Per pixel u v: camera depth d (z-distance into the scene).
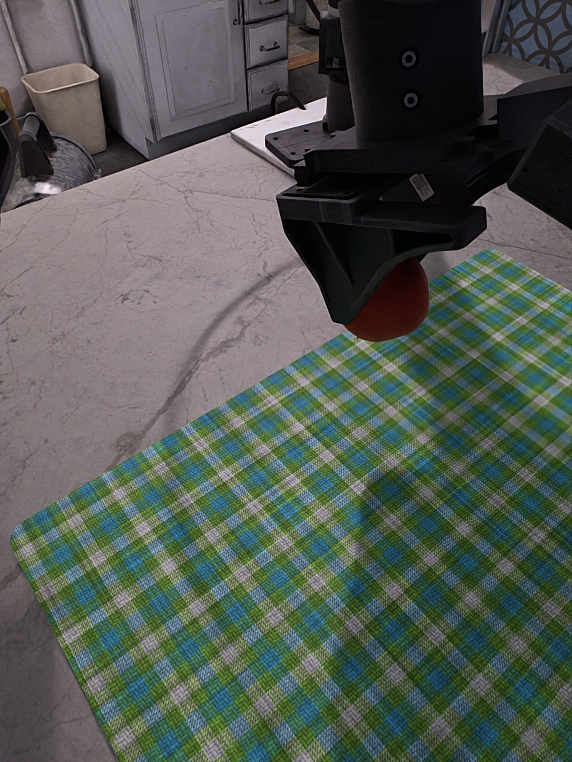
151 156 2.236
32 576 0.323
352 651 0.295
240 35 2.054
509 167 0.239
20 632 0.304
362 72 0.236
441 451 0.377
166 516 0.347
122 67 2.047
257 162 0.641
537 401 0.405
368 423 0.393
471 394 0.410
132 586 0.318
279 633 0.301
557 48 0.792
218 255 0.526
